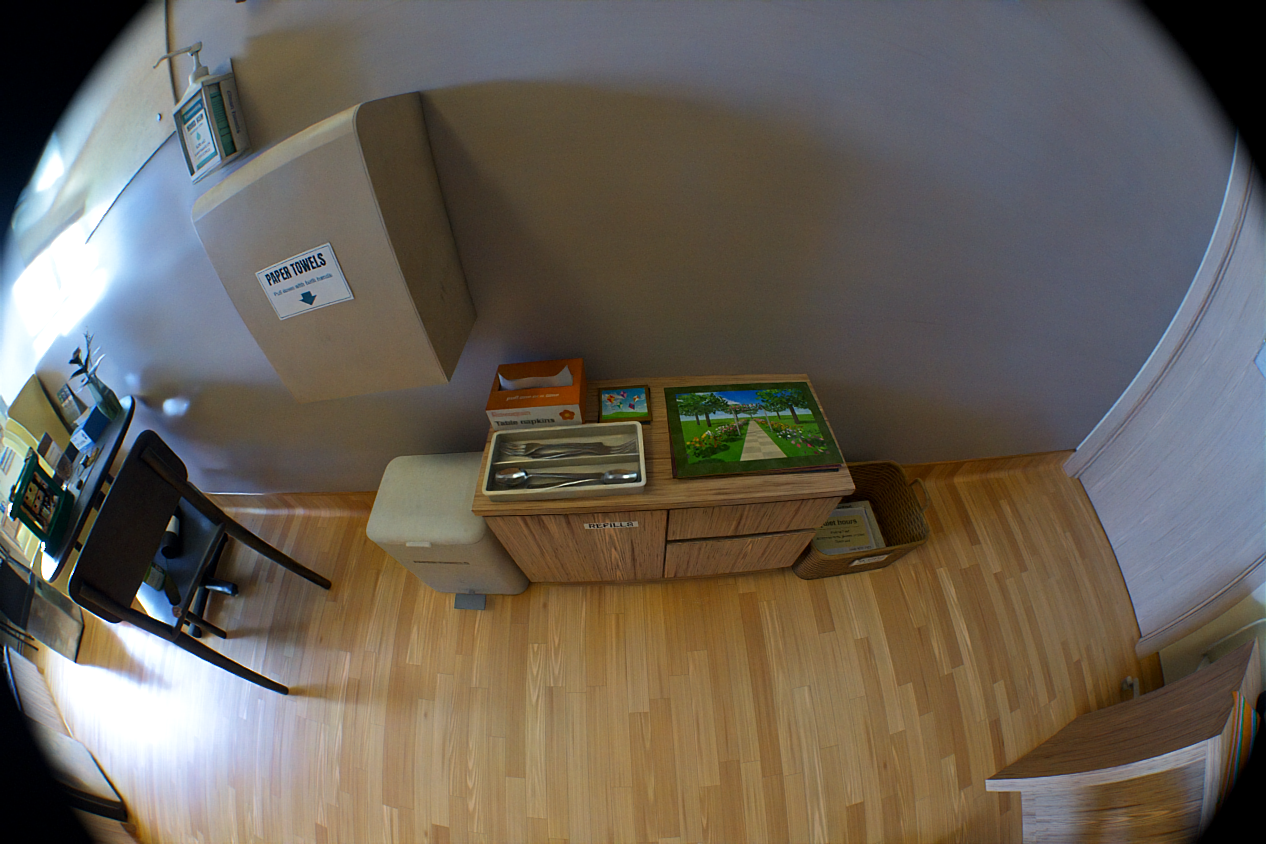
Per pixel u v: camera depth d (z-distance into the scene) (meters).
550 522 0.675
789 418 0.699
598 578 0.906
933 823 0.549
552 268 0.590
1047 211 0.429
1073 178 0.349
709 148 0.447
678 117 0.410
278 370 0.466
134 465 0.339
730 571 0.922
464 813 0.636
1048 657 0.759
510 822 0.636
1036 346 0.713
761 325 0.702
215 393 0.669
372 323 0.438
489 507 0.612
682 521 0.696
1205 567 0.388
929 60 0.284
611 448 0.678
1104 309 0.576
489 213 0.502
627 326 0.693
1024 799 0.492
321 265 0.355
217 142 0.220
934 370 0.794
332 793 0.594
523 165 0.450
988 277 0.580
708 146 0.445
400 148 0.330
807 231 0.549
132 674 0.542
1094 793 0.272
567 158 0.450
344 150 0.257
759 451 0.653
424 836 0.577
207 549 0.562
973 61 0.258
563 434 0.682
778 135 0.426
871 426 0.954
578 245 0.562
